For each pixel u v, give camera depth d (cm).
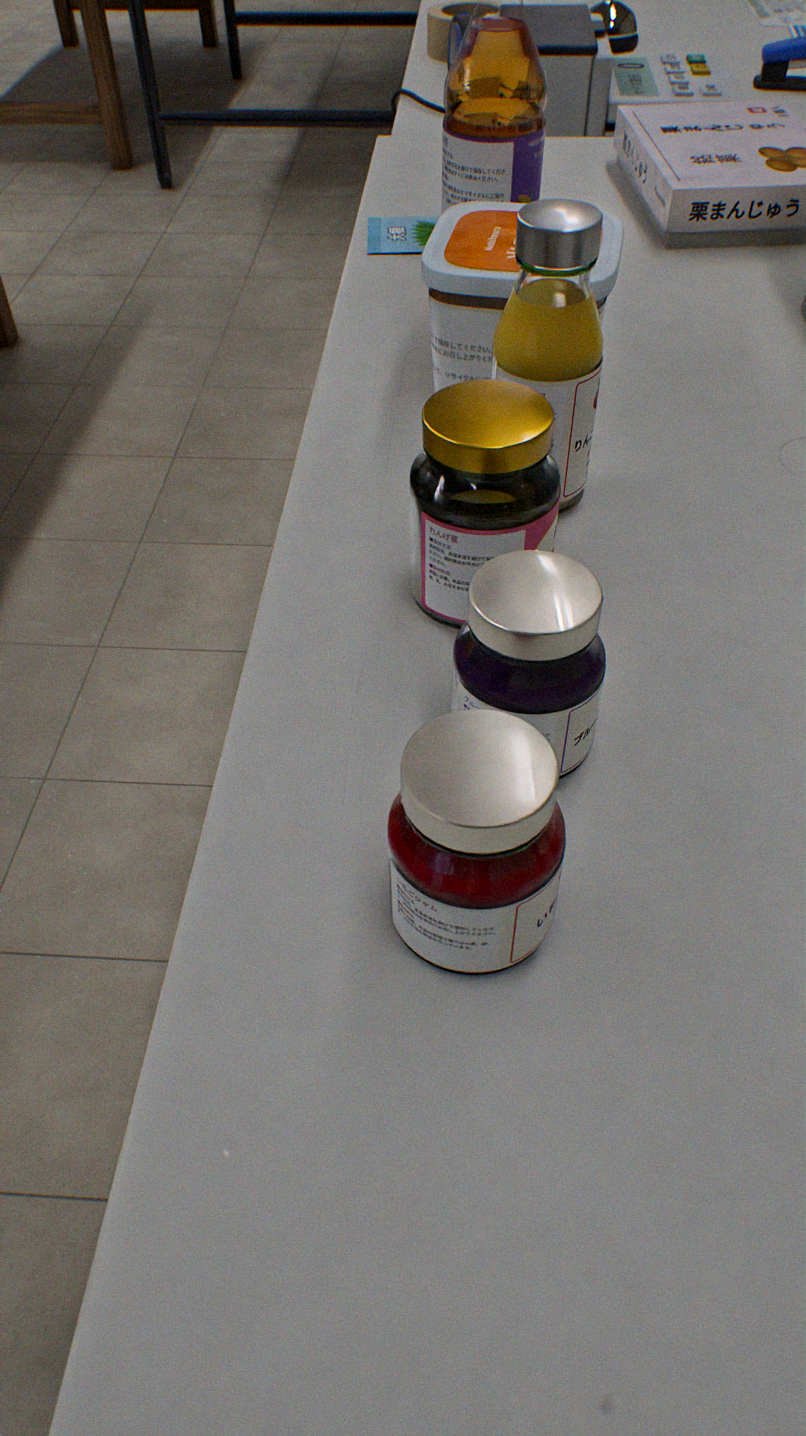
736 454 60.4
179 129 366.0
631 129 87.3
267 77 408.9
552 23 106.8
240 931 38.4
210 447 219.6
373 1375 28.5
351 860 40.6
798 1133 32.9
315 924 38.6
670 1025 35.5
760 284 76.2
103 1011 128.9
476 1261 30.4
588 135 106.5
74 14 484.6
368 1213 31.4
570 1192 31.8
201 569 190.6
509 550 45.9
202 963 37.5
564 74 102.6
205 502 205.6
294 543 55.0
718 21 148.3
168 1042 35.4
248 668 48.3
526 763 32.9
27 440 222.7
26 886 142.2
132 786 154.4
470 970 36.3
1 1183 114.6
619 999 36.3
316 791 43.0
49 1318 105.2
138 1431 27.7
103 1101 120.9
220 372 242.4
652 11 152.8
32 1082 122.6
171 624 180.0
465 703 41.0
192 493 207.8
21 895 141.1
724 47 138.8
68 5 434.1
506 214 62.3
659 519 56.0
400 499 57.7
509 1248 30.7
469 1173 32.2
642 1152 32.6
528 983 36.7
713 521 55.8
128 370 243.7
